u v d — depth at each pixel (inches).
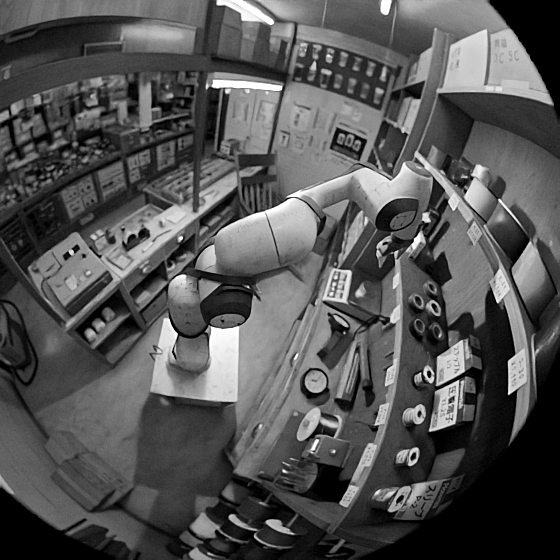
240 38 37.12
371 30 36.18
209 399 29.77
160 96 162.07
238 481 23.87
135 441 35.68
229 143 94.41
